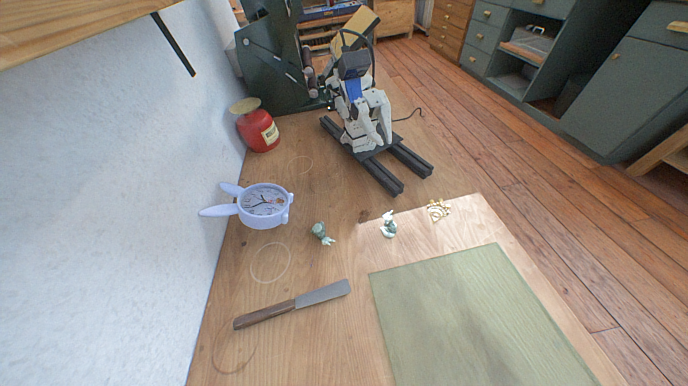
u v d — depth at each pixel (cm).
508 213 127.0
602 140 134.8
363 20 68.3
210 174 45.9
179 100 40.9
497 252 37.2
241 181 56.8
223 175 51.0
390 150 56.8
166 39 40.7
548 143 162.1
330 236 42.9
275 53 62.2
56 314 19.1
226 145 55.3
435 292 34.1
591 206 124.1
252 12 62.1
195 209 39.3
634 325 87.3
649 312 89.6
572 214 122.1
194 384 29.8
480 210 43.1
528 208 127.7
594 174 138.7
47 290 18.8
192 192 39.4
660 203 120.6
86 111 24.7
